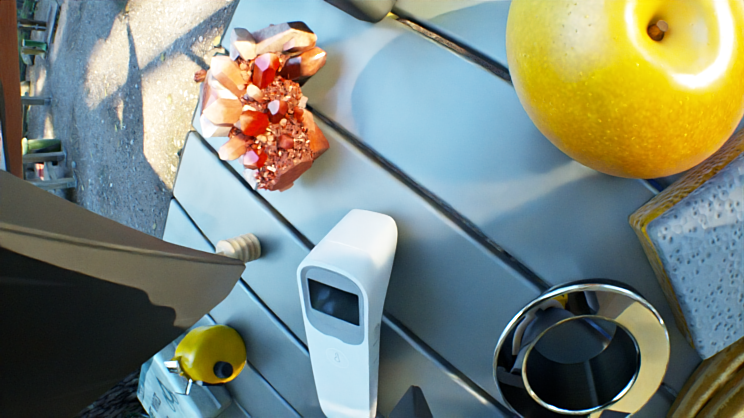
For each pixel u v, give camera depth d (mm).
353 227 149
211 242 251
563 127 80
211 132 162
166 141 1497
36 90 3584
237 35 142
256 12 192
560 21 65
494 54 132
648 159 67
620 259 118
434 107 149
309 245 201
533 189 133
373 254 136
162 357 253
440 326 163
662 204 94
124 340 53
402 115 157
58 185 2310
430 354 170
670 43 56
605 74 61
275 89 153
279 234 206
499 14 127
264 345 232
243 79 155
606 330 124
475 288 152
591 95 66
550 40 70
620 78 59
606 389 101
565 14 63
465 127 143
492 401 158
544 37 71
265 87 156
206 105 161
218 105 149
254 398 254
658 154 64
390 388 183
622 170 77
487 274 148
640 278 114
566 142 84
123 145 1778
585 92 67
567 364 132
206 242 249
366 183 171
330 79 172
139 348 59
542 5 69
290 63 157
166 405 265
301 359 215
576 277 128
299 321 210
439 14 140
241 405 273
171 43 1398
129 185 1784
